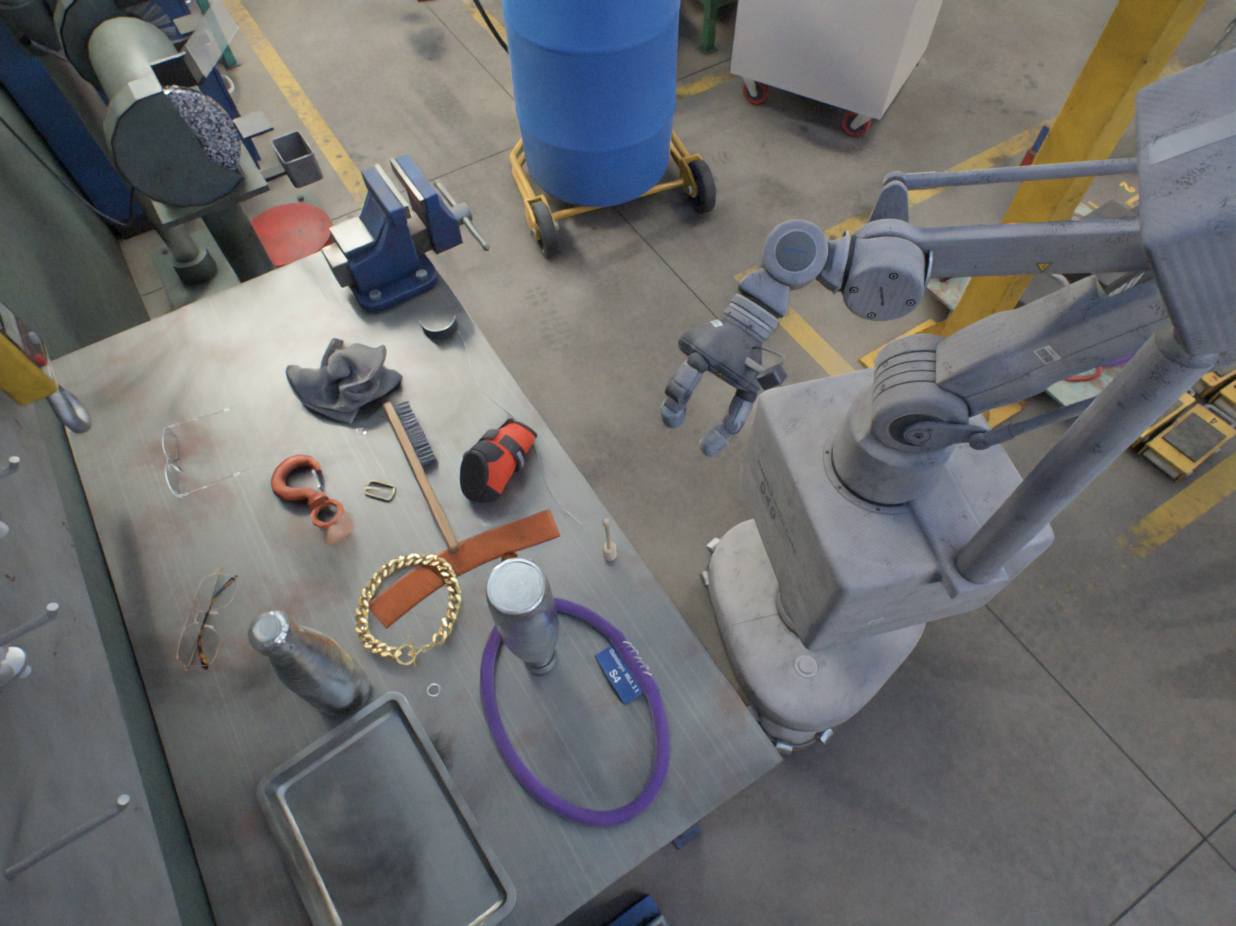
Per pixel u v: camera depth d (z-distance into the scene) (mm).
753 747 977
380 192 1283
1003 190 2770
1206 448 2091
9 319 977
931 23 2857
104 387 1294
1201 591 1975
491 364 1306
